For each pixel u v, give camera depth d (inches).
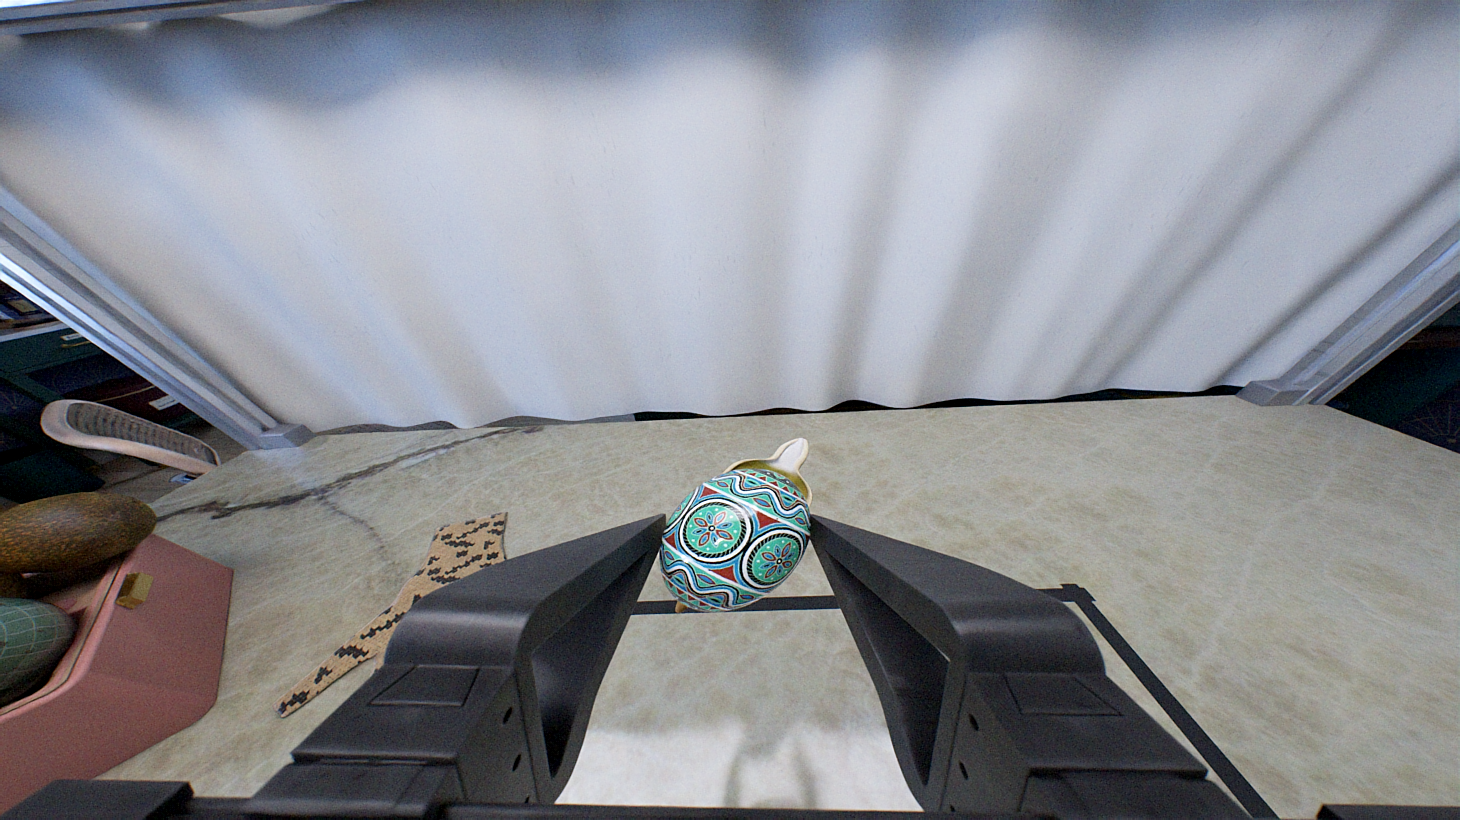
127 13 11.63
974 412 22.81
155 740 10.55
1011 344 21.47
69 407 29.17
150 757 10.38
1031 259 18.42
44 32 12.61
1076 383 23.20
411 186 16.11
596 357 21.73
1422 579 12.47
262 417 23.69
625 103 14.16
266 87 13.80
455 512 18.03
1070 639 2.20
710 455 20.70
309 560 16.03
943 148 15.04
